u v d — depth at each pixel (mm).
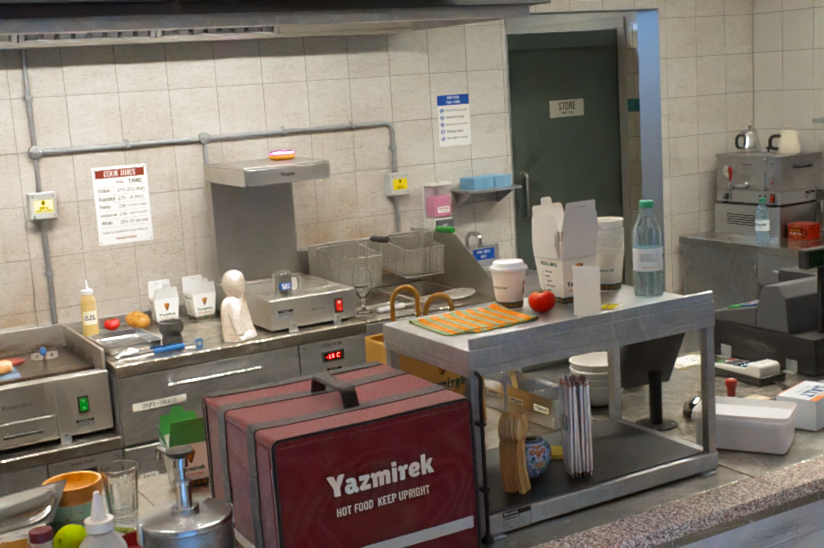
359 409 2075
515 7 4119
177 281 4630
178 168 4580
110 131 4429
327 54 4851
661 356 2832
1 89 4214
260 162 4449
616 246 2595
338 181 4942
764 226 5447
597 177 7020
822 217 5725
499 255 5409
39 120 4293
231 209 4569
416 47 5061
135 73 4452
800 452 2587
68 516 2445
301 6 3642
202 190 4641
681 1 5795
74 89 4344
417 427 2048
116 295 4512
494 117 5308
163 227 4576
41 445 3817
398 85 5037
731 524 2338
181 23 3515
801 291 3277
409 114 5081
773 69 5975
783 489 2375
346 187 4965
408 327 2384
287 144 4804
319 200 4907
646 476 2407
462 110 5212
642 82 5891
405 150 5091
